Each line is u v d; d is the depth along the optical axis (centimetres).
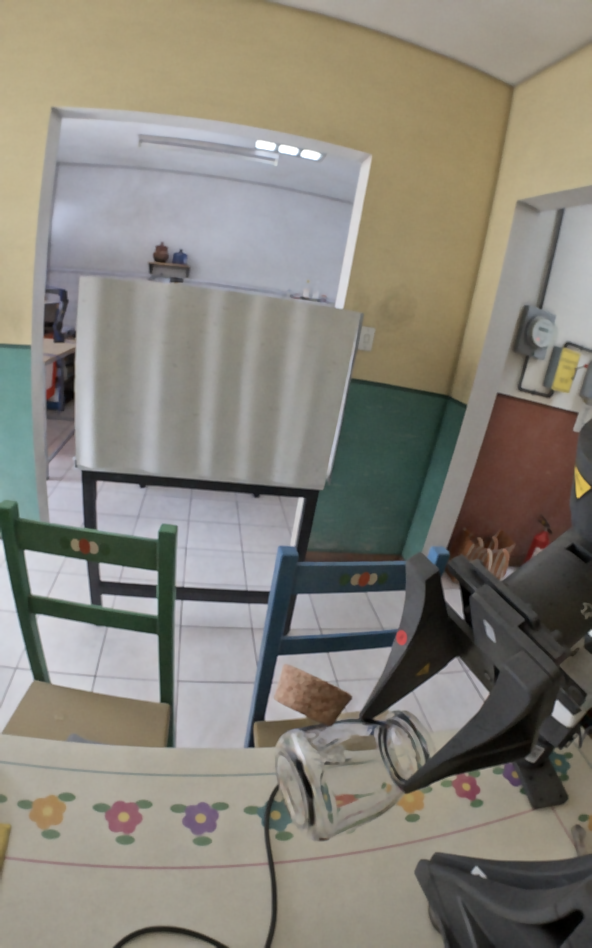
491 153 166.1
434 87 149.5
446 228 180.5
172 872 39.5
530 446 241.2
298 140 158.8
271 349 133.0
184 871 39.9
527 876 12.3
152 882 37.9
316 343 133.7
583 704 24.9
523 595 21.4
